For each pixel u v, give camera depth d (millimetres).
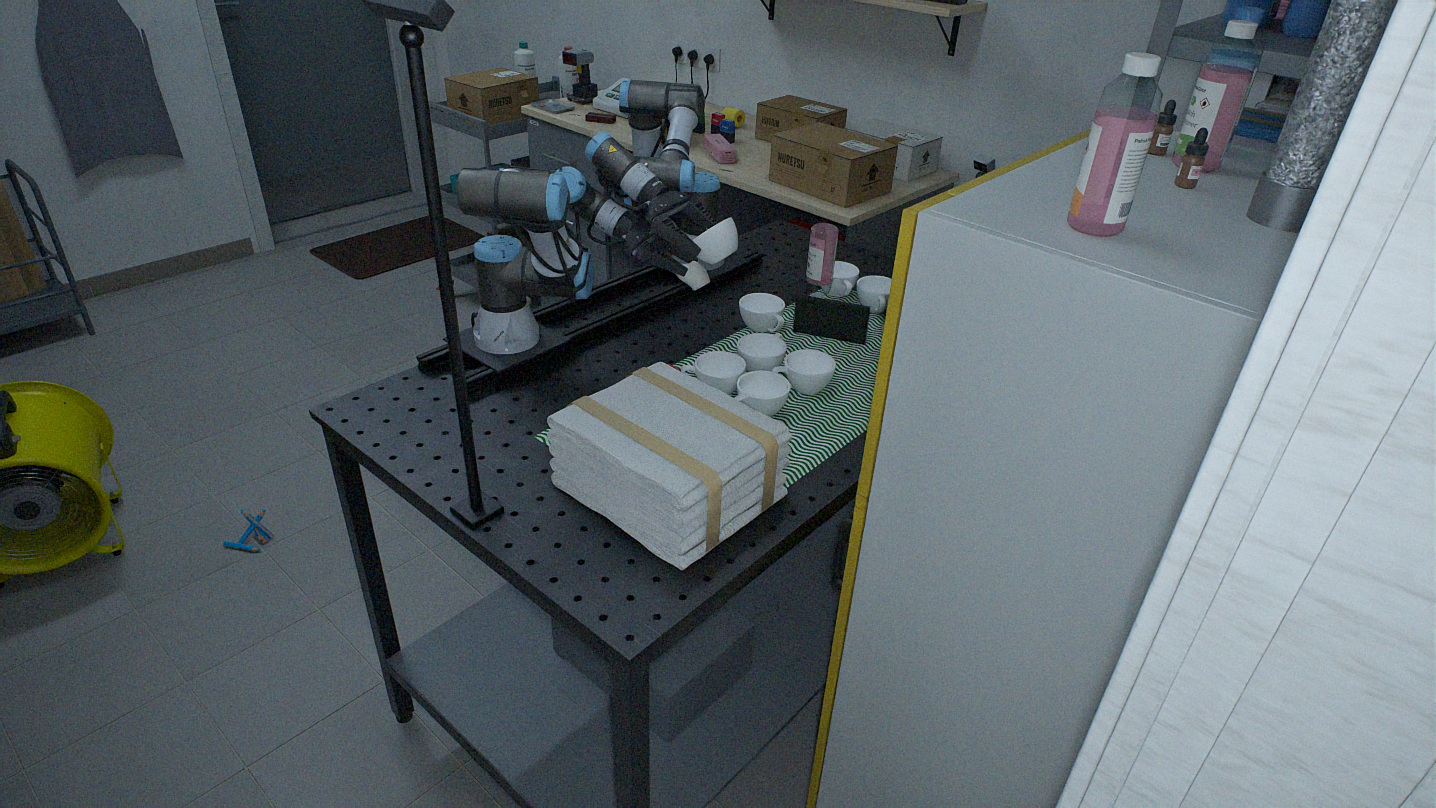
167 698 2083
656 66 3555
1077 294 920
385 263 4142
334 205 4695
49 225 3240
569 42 3856
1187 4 2225
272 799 1881
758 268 2202
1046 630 1116
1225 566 419
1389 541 375
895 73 2847
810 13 2977
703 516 1281
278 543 2541
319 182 4585
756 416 1387
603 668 1831
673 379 1469
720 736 1792
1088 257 919
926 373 1091
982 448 1077
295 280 3978
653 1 3435
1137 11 2307
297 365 3365
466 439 1291
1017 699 1194
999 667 1194
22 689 2086
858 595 1336
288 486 2758
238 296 3823
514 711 1821
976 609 1183
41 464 2194
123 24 3433
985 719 1251
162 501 2673
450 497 1406
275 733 2016
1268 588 407
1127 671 491
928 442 1131
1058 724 1161
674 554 1285
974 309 1011
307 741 2002
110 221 3704
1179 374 879
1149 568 983
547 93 3822
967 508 1128
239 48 4063
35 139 3407
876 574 1291
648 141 1930
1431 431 349
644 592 1247
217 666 2167
